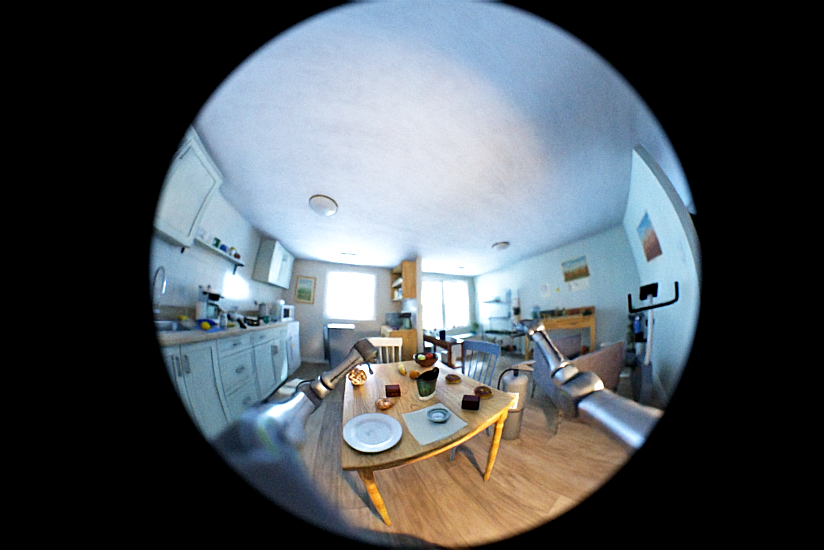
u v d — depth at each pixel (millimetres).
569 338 1037
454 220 1509
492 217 1419
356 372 645
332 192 969
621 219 834
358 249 2166
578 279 1691
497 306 3409
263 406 84
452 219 1491
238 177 412
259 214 907
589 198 798
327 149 591
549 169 692
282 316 1484
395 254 2451
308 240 1696
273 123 267
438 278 3823
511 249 2265
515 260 2852
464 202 1217
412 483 299
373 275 3098
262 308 1183
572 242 1797
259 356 713
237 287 842
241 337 528
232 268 754
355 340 2593
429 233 1789
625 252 886
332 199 1043
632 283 765
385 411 435
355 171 819
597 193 693
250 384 453
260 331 819
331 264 2732
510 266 3174
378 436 280
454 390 619
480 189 1041
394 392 567
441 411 435
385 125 531
